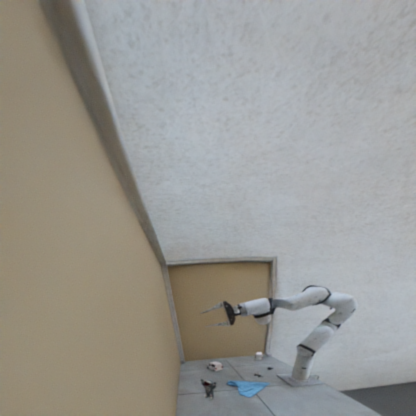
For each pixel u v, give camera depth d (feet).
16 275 0.311
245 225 3.169
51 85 0.595
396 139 2.667
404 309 4.563
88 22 2.071
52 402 0.396
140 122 2.351
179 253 3.488
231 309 2.235
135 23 2.148
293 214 3.051
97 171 0.763
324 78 2.363
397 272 3.868
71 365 0.490
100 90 0.804
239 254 3.568
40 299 0.380
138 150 2.452
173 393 2.566
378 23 2.304
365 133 2.592
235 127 2.419
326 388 2.787
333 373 6.064
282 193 2.834
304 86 2.362
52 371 0.411
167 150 2.466
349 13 2.256
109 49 2.184
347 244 3.439
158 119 2.348
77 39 0.740
